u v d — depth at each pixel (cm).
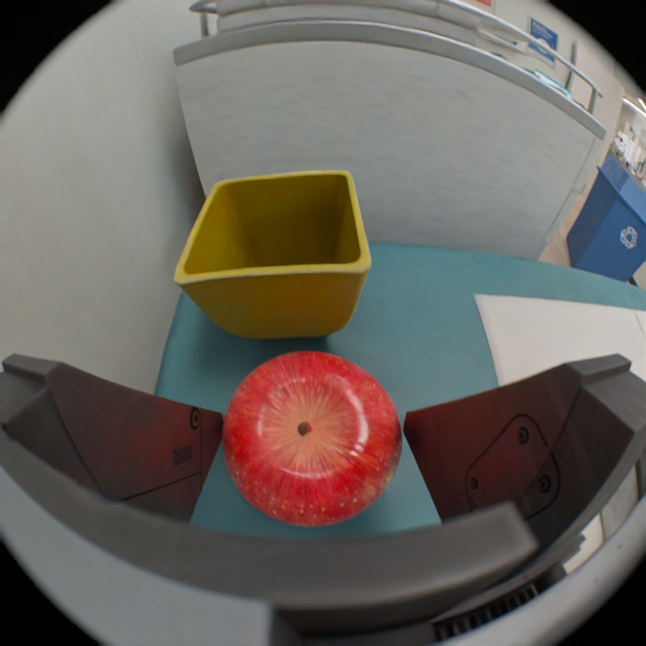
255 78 14.3
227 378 17.7
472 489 5.5
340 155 21.4
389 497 14.0
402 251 24.1
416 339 19.5
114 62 7.5
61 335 11.5
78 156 9.8
